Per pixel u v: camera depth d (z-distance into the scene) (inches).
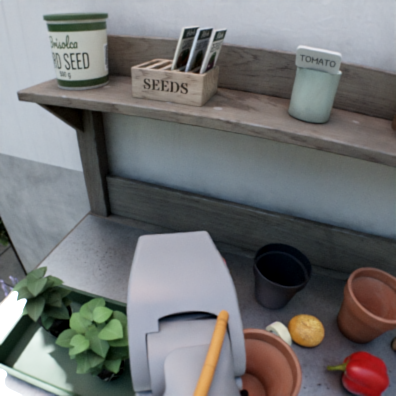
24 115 31.31
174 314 8.47
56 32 17.17
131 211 32.32
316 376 19.55
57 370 18.58
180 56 17.20
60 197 37.50
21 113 31.28
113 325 15.32
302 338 21.11
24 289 16.89
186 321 7.98
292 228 27.04
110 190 31.47
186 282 8.30
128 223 32.39
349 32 18.11
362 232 25.54
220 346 6.99
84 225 31.51
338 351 21.19
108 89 19.98
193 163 28.27
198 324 7.86
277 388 16.87
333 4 17.44
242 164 26.72
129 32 22.70
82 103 18.30
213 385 6.53
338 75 15.13
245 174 27.22
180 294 8.09
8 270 65.43
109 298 22.34
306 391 18.66
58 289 19.74
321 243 26.98
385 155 14.38
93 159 28.63
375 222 25.71
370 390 17.11
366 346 21.51
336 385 18.98
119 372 18.16
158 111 17.07
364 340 21.02
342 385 18.96
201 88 16.88
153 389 6.83
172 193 29.04
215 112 16.91
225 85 21.54
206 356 7.09
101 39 18.67
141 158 29.80
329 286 26.61
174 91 17.47
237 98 19.73
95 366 15.92
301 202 27.05
